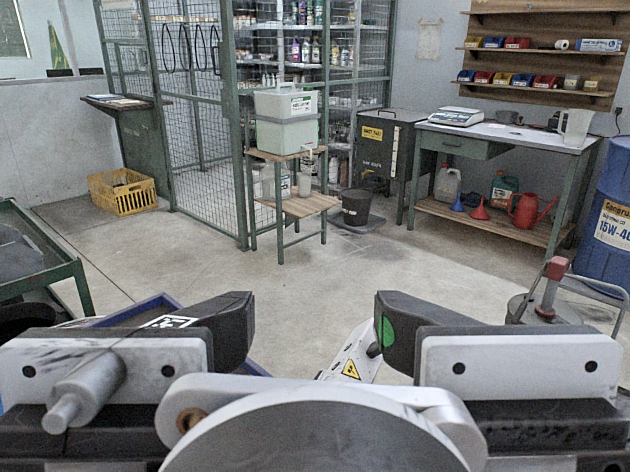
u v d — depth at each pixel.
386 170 3.369
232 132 2.700
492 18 3.024
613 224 2.366
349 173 3.812
